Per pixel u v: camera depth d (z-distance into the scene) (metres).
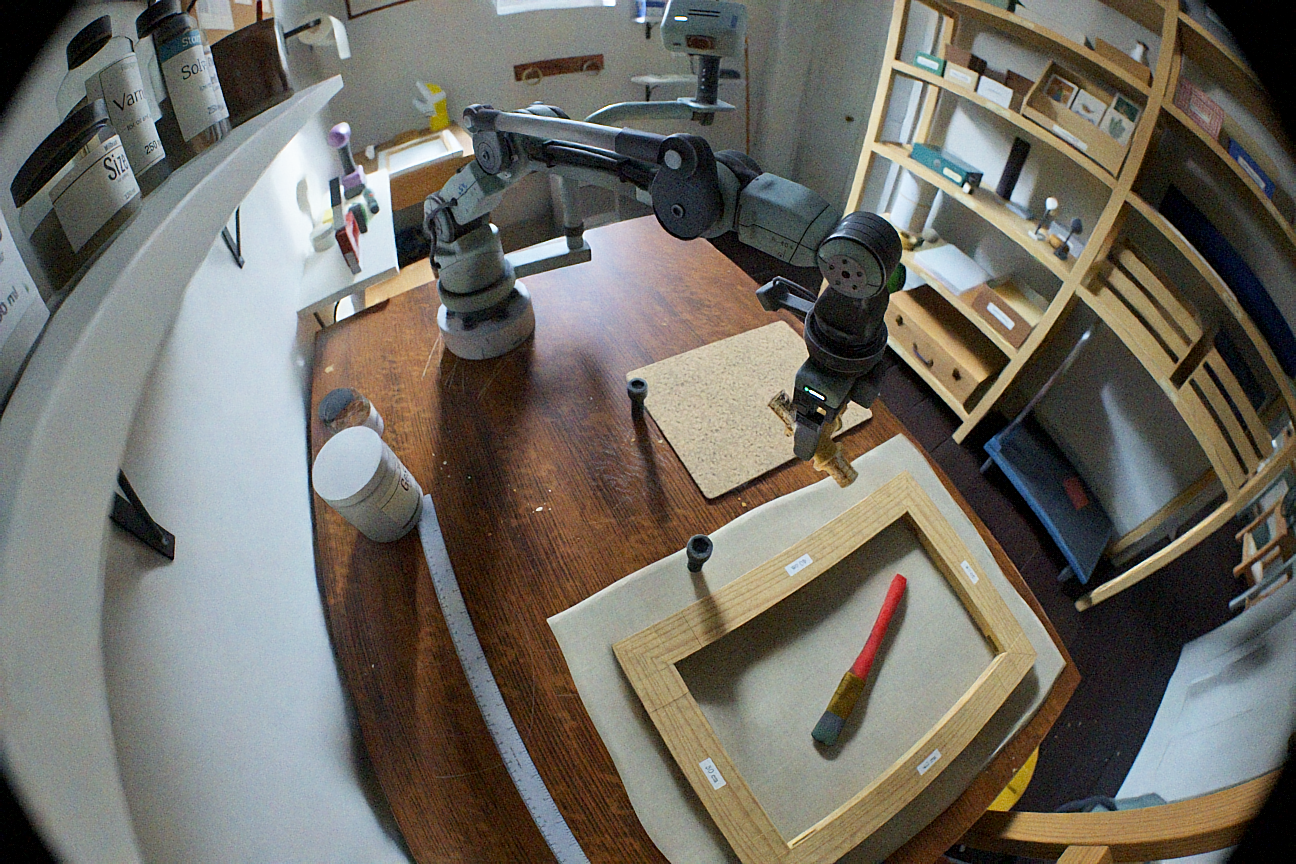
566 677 0.377
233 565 0.287
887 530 0.460
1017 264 1.352
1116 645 1.006
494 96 1.601
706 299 0.686
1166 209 0.524
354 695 0.347
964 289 1.355
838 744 0.331
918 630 0.391
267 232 0.555
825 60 1.831
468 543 0.452
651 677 0.362
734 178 0.227
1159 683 0.823
